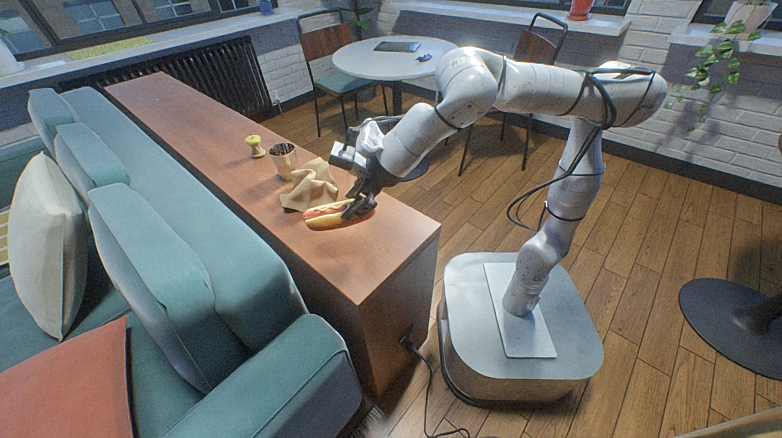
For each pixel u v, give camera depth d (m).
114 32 1.859
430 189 1.949
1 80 1.444
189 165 1.030
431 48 1.679
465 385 0.998
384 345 0.813
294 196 0.752
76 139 0.889
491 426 1.021
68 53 1.703
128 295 0.536
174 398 0.720
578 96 0.444
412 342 0.950
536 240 0.784
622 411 1.035
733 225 1.614
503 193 1.886
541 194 1.863
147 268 0.521
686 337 1.204
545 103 0.441
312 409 0.643
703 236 1.569
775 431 0.222
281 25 2.501
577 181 0.613
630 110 0.477
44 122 1.003
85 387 0.645
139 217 0.628
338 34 2.141
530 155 2.176
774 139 1.586
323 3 2.686
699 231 1.594
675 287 1.365
